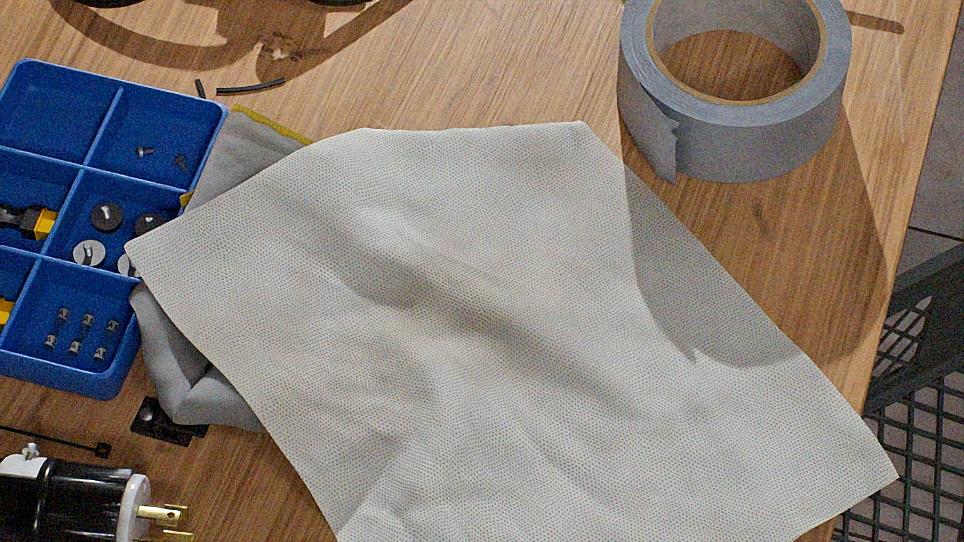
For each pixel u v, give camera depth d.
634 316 1.034
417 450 0.980
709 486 0.984
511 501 0.979
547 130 1.087
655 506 0.977
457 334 1.024
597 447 0.995
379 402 0.997
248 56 1.121
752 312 1.035
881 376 1.837
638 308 1.036
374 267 1.035
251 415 0.980
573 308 1.033
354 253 1.036
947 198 1.984
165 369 0.990
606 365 1.013
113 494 0.929
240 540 0.972
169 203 1.058
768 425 1.001
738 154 1.057
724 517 0.975
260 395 0.980
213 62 1.119
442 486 0.967
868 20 1.133
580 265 1.048
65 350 1.022
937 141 2.019
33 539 0.925
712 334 1.028
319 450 0.976
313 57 1.120
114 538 0.923
